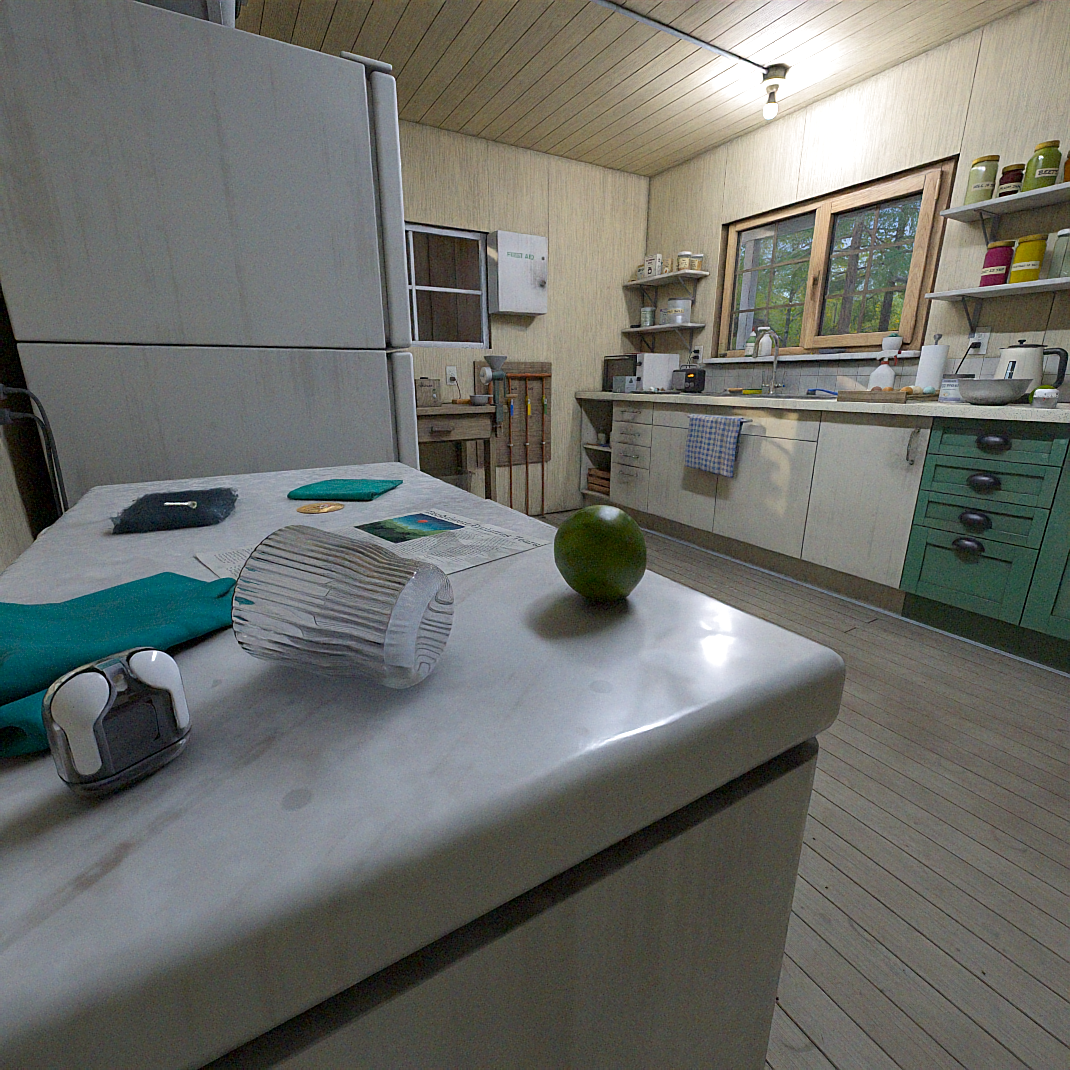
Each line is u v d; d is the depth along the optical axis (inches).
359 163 43.32
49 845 7.84
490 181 130.03
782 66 97.68
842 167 107.97
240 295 41.40
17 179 34.02
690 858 11.52
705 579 109.78
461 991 8.90
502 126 120.58
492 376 117.75
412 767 9.37
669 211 147.64
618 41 90.20
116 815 8.37
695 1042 13.75
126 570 19.08
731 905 12.97
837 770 56.44
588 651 13.31
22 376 42.78
